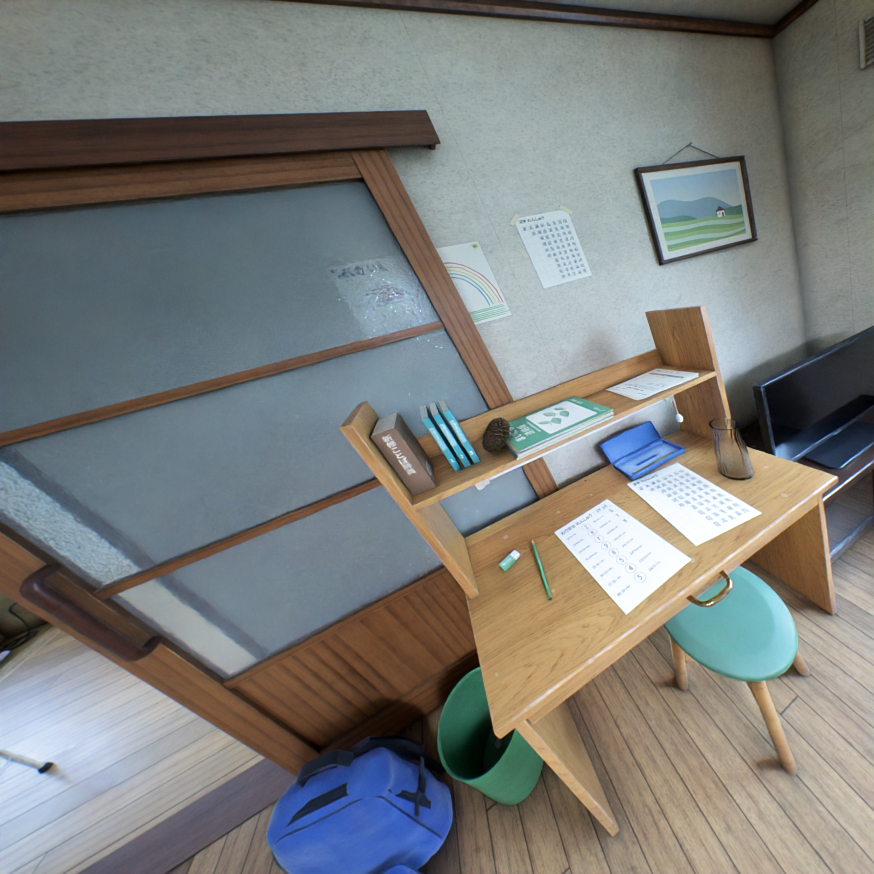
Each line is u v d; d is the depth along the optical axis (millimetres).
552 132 823
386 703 875
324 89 627
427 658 903
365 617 809
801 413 975
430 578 855
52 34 487
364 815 583
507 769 668
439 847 660
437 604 886
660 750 737
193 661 671
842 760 657
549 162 833
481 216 788
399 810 619
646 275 1025
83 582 582
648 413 1135
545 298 896
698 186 1038
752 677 583
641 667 902
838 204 1135
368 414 619
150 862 774
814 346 1445
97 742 1098
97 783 974
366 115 612
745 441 1237
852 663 796
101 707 1227
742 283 1216
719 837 607
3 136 450
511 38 746
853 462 989
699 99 990
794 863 562
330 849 572
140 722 1128
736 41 1009
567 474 1035
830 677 782
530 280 868
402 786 641
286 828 567
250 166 570
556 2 753
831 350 981
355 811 580
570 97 826
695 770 694
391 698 878
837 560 1049
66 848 842
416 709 905
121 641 578
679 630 684
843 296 1259
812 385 972
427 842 647
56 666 1504
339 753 631
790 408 945
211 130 531
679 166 986
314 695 791
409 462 572
